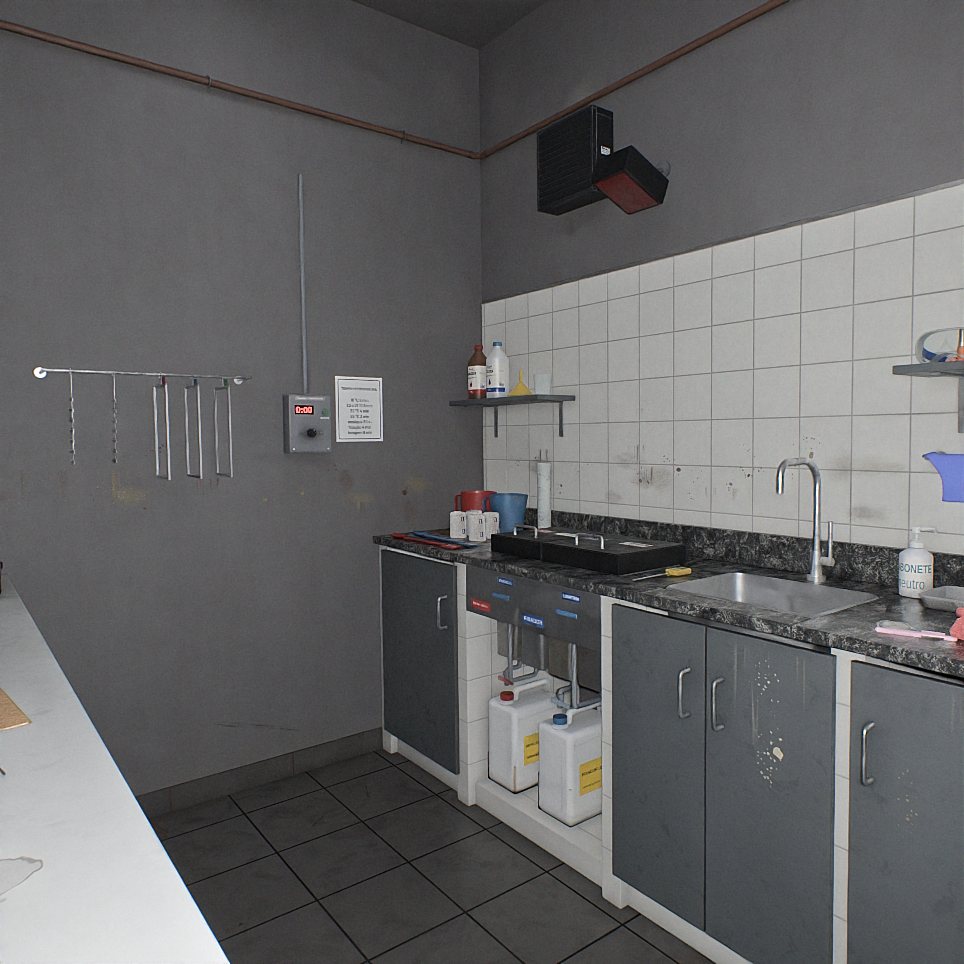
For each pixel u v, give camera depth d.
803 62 2.069
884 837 1.410
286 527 2.781
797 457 2.120
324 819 2.492
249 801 2.622
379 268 2.986
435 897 2.063
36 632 1.544
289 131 2.738
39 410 2.281
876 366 1.933
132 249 2.426
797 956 1.566
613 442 2.690
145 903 0.637
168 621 2.533
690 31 2.365
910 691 1.362
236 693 2.685
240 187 2.635
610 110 2.650
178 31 2.491
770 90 2.152
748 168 2.218
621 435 2.657
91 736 0.998
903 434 1.886
